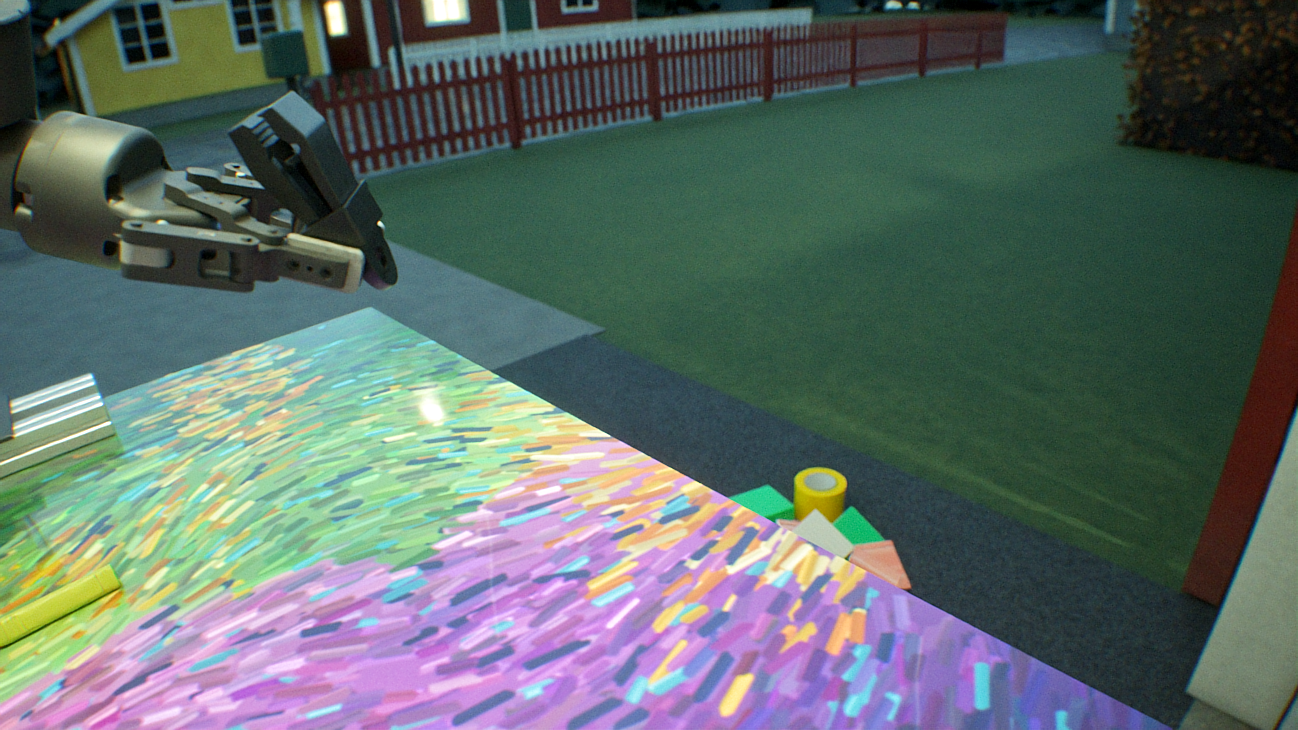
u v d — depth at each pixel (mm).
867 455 2253
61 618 532
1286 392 1334
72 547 613
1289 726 1080
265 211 395
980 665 449
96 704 456
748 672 462
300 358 948
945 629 478
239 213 353
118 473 722
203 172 377
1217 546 1535
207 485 693
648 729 429
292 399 844
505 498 647
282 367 927
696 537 583
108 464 739
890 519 1976
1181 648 1485
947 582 1747
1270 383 1354
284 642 506
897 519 1974
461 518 625
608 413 2591
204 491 684
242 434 778
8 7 303
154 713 450
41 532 635
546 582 549
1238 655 1278
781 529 584
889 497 2061
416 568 571
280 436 769
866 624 489
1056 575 1729
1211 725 1306
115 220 335
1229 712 1320
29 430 734
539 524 611
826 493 1933
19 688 467
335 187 362
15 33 303
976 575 1759
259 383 890
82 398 794
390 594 546
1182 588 1627
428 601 538
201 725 442
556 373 2895
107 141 336
